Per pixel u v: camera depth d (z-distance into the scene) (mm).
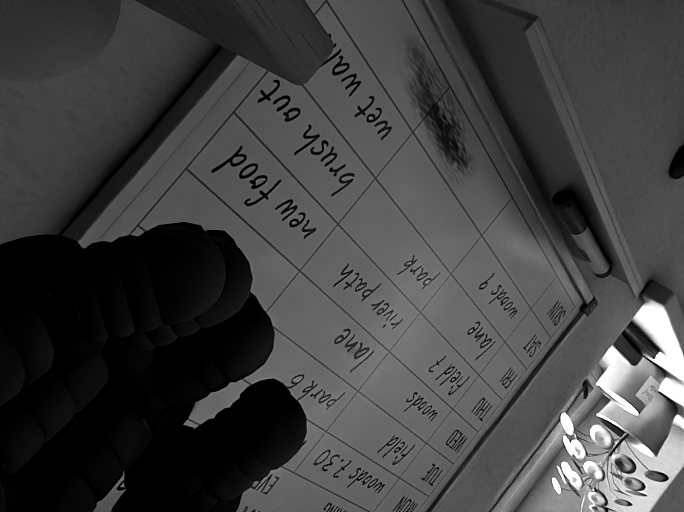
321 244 620
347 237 636
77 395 119
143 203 498
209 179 522
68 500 128
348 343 700
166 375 138
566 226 773
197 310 108
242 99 511
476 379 881
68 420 120
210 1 299
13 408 112
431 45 599
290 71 313
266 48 304
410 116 620
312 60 316
